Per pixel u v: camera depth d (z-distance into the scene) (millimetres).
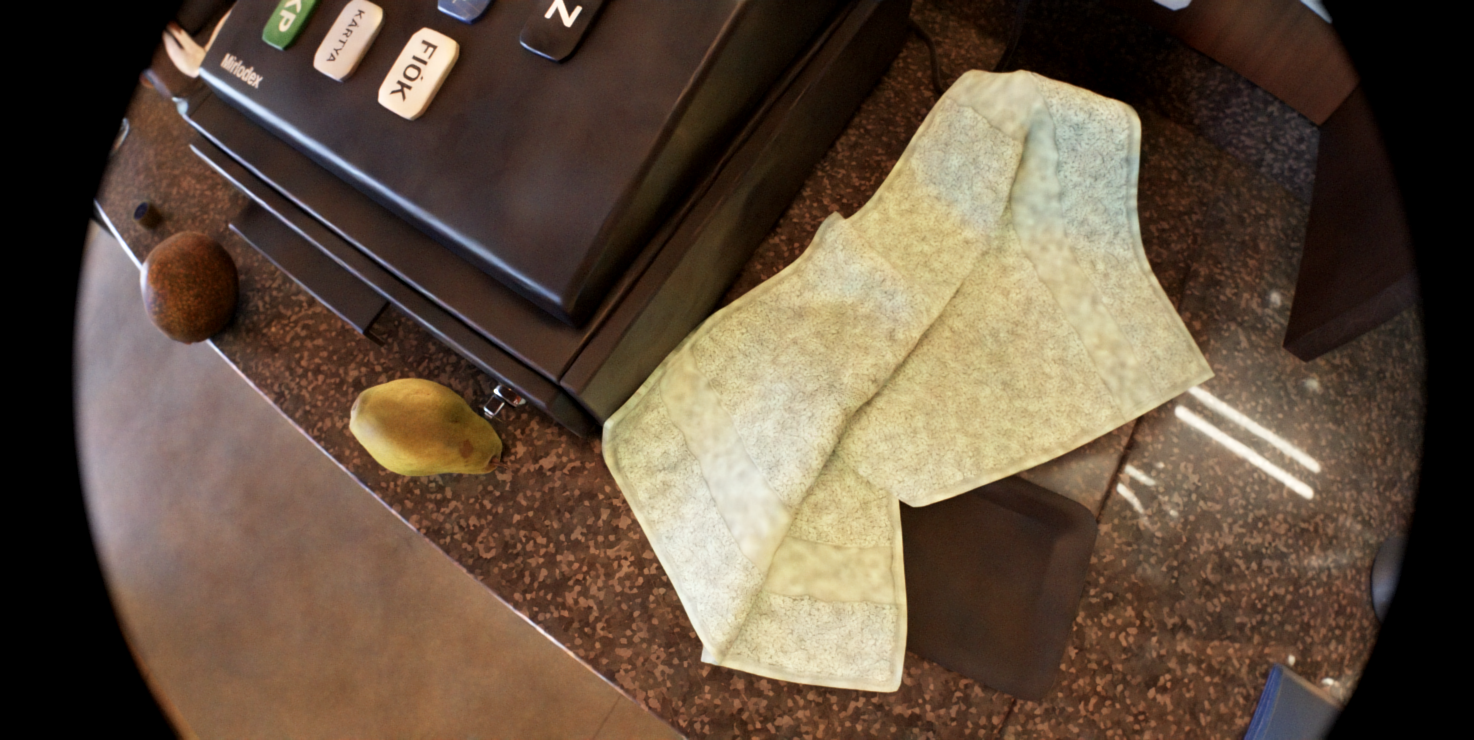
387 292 331
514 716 1148
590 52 289
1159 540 366
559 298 280
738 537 339
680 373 397
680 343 389
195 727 1113
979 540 366
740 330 414
